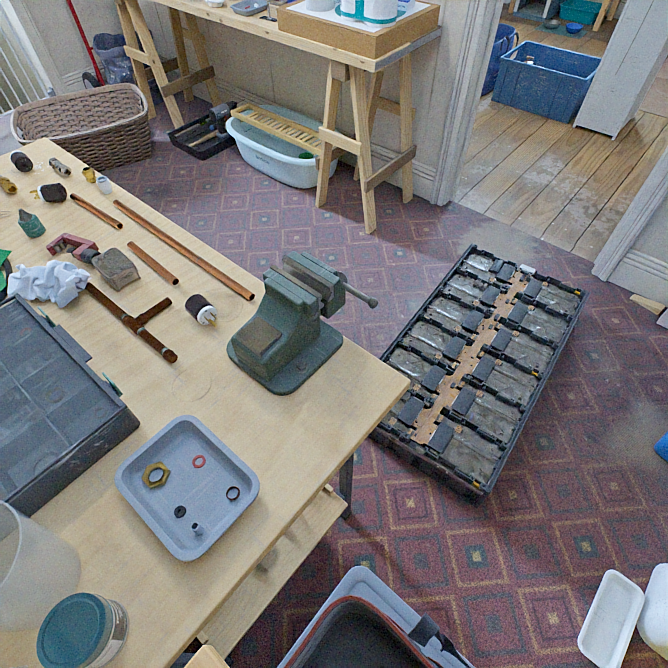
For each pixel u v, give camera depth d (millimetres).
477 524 1310
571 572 1226
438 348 1545
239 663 1114
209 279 830
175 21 2656
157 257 872
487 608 1177
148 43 2439
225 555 533
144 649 476
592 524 1304
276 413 651
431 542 1282
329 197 2351
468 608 1178
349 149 1860
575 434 1482
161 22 2906
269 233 2173
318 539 1070
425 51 1847
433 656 875
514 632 1143
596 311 1818
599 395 1573
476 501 1305
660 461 1418
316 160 2057
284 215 2261
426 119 2043
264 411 654
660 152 2564
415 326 1613
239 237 2158
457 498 1358
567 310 1641
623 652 1081
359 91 1690
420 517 1325
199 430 608
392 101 2043
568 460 1426
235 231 2188
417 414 1378
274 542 552
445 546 1274
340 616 906
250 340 637
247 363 675
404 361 1518
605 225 2161
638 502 1340
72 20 2854
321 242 2123
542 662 1104
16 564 531
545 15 3895
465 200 2311
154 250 885
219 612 980
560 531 1293
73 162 1099
